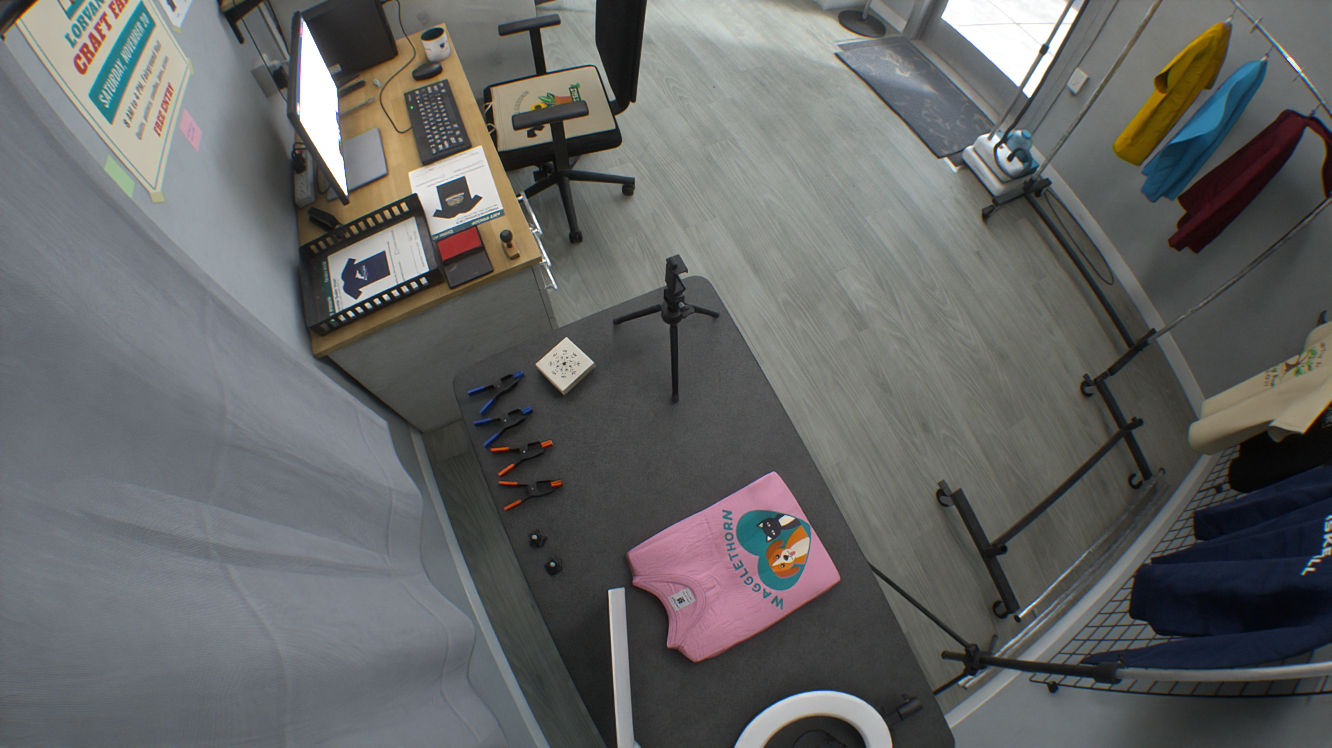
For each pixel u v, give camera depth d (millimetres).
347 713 436
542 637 1578
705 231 2184
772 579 956
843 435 1863
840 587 976
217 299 513
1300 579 396
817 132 2445
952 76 2733
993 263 2184
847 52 2732
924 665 1541
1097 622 1357
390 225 1280
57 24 319
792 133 2434
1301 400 693
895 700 881
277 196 1194
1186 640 599
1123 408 1919
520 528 1011
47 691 116
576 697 1504
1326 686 309
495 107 1792
